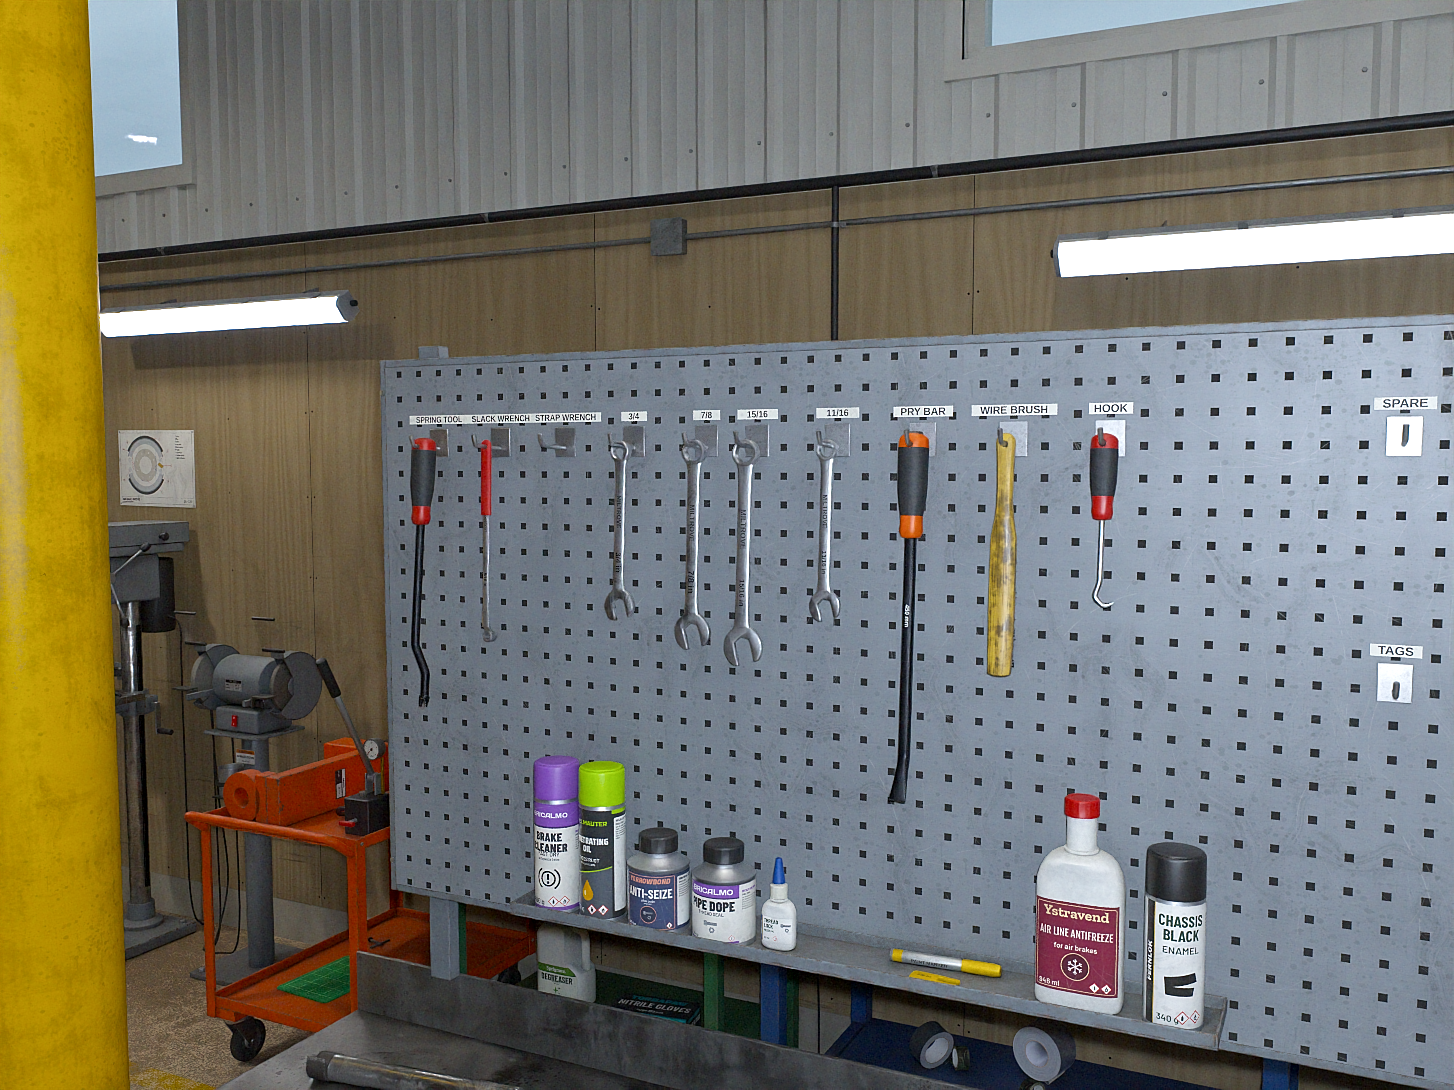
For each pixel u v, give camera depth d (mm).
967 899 1618
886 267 3618
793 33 3715
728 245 3833
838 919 1700
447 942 2028
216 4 4715
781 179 3760
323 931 4769
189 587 4961
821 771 1696
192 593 4955
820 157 3704
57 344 1885
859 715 1666
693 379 1741
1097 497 1461
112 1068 2016
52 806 1909
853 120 3645
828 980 3851
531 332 4170
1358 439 1385
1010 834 1587
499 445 1891
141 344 4988
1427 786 1378
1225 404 1442
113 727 2026
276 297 4477
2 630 1858
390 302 4422
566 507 1848
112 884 2014
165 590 4858
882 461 1628
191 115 4788
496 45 4177
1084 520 1521
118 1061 2033
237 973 4484
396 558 1996
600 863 1758
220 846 4982
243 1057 3850
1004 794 1587
